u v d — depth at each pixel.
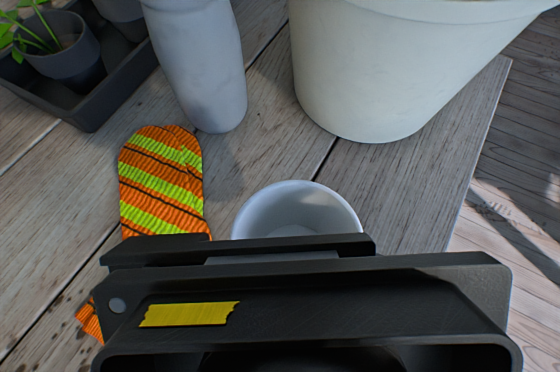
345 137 0.310
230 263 0.084
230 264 0.078
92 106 0.302
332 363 0.052
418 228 0.273
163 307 0.066
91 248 0.268
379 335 0.053
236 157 0.307
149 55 0.339
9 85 0.298
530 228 1.173
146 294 0.074
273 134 0.318
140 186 0.284
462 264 0.068
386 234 0.271
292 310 0.062
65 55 0.283
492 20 0.157
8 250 0.268
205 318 0.061
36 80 0.350
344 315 0.060
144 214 0.272
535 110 1.416
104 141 0.317
